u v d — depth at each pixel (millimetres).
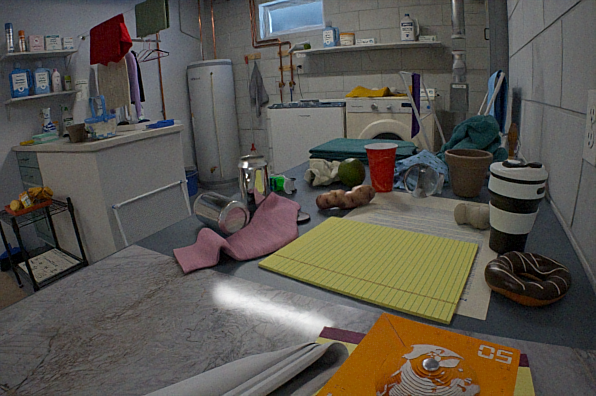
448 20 2641
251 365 199
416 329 211
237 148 3955
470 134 947
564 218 541
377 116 2475
